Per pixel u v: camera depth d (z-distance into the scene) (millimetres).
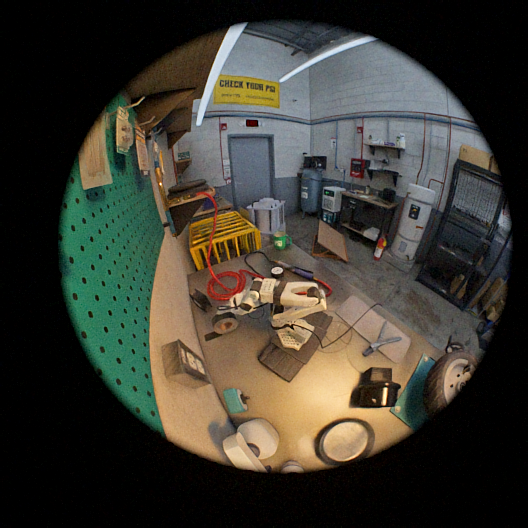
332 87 2086
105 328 68
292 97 2484
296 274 756
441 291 1391
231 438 85
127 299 133
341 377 328
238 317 537
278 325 384
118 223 153
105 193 114
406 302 1466
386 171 1962
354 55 1222
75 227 54
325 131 2865
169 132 789
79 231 61
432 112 971
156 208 406
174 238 702
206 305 536
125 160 173
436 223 1666
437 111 893
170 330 265
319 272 764
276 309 381
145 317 163
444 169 1270
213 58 140
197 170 2327
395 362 325
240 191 3167
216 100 1797
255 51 1413
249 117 2326
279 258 876
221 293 641
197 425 109
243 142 2662
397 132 1650
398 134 1654
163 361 163
